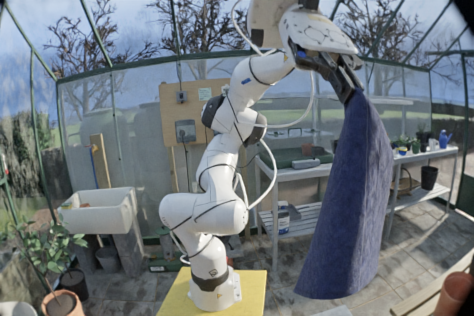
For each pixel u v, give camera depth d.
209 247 0.696
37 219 2.882
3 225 2.548
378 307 1.235
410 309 0.438
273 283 1.734
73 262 1.904
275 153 2.209
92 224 1.709
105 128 2.231
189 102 2.034
